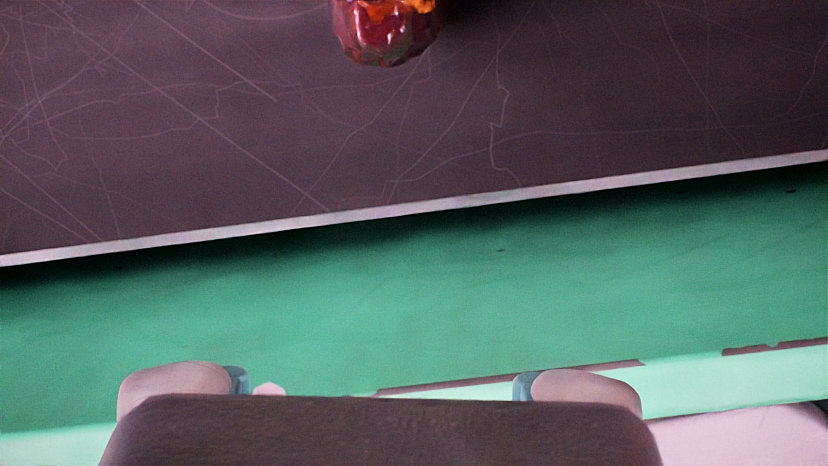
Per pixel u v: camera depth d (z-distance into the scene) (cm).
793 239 41.2
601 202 47.2
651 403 34.9
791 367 34.5
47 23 44.2
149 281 46.4
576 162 44.0
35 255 46.3
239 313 42.3
